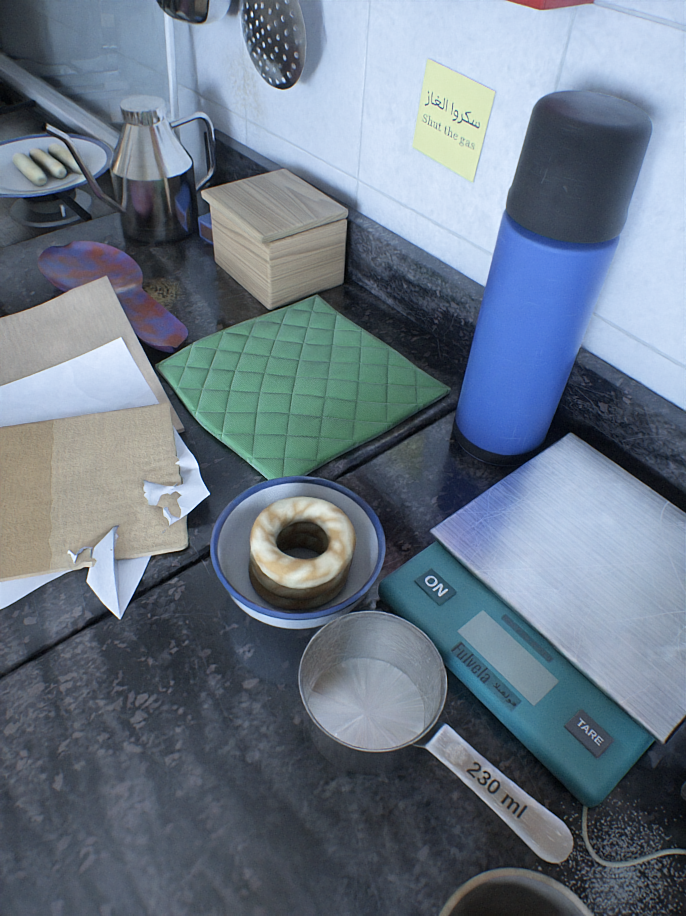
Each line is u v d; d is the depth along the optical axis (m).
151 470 0.505
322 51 0.616
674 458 0.492
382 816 0.352
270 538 0.402
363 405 0.567
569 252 0.392
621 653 0.395
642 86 0.409
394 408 0.565
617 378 0.512
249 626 0.427
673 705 0.373
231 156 0.786
